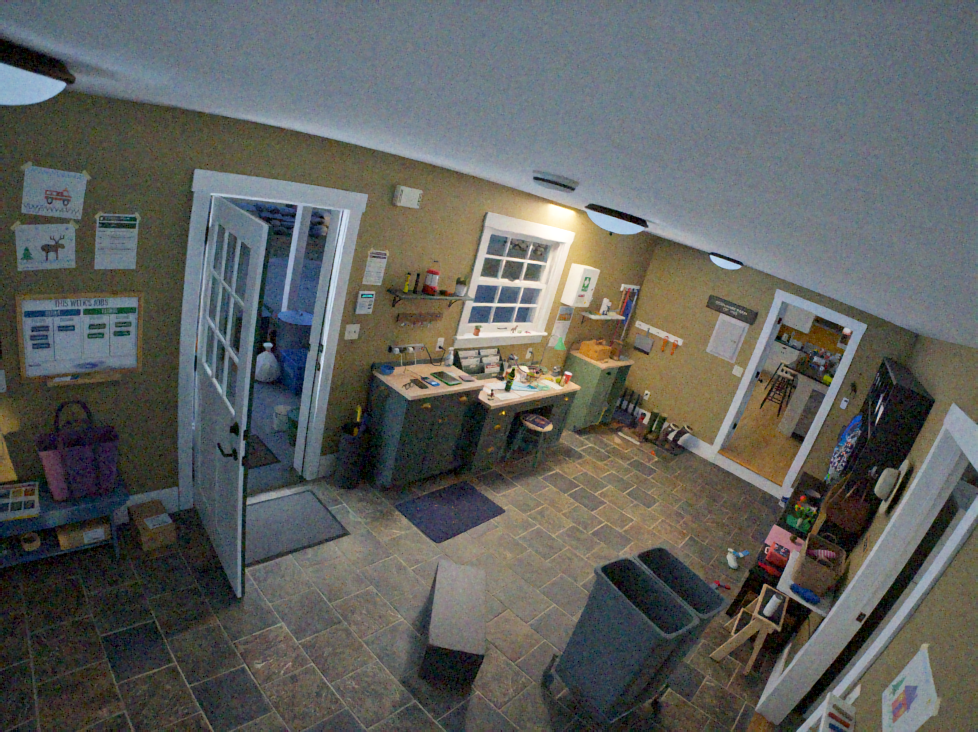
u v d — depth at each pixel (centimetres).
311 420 359.3
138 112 195.9
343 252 317.5
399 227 343.6
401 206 337.0
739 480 589.0
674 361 646.3
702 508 498.7
